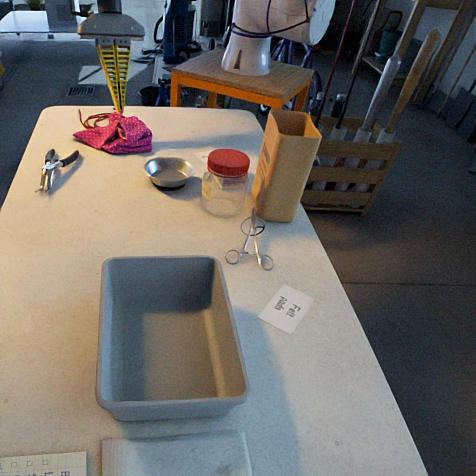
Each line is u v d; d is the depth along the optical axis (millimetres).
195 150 807
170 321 499
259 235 628
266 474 387
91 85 3091
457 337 1536
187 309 514
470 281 1764
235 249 602
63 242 595
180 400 364
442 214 2119
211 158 590
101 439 402
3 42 3871
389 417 433
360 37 3737
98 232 613
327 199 1941
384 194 2209
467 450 1229
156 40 3920
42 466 374
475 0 2670
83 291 531
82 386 439
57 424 410
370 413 435
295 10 1039
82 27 656
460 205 2199
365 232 1951
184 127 879
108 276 483
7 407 419
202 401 364
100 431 407
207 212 657
